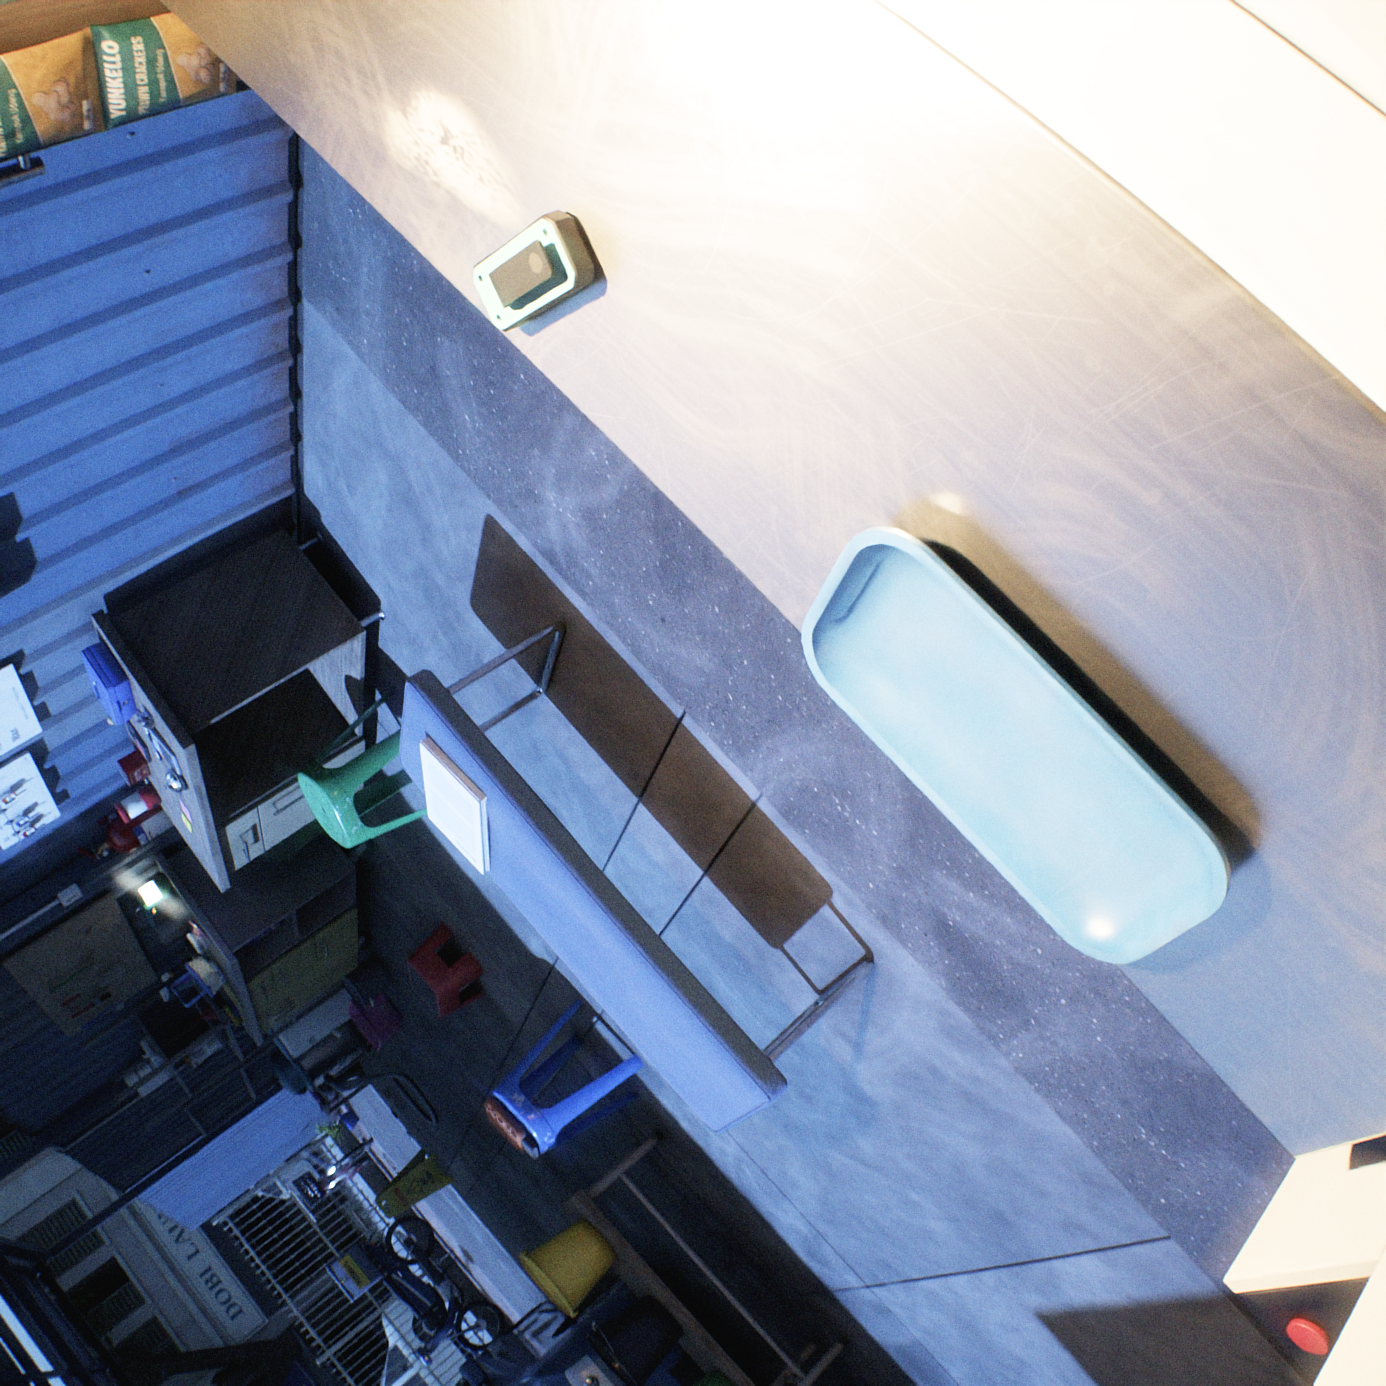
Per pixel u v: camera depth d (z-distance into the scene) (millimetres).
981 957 2209
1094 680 500
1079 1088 2183
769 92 460
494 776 2431
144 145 2227
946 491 509
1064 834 557
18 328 2344
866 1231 3329
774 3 433
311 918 5226
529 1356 5430
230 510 3420
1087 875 559
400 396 2783
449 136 634
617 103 526
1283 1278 540
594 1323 3972
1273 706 436
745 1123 3566
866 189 453
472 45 578
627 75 512
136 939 5169
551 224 584
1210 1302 2211
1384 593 377
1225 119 335
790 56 443
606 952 2439
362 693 3798
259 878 4801
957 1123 2601
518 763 3386
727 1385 3878
